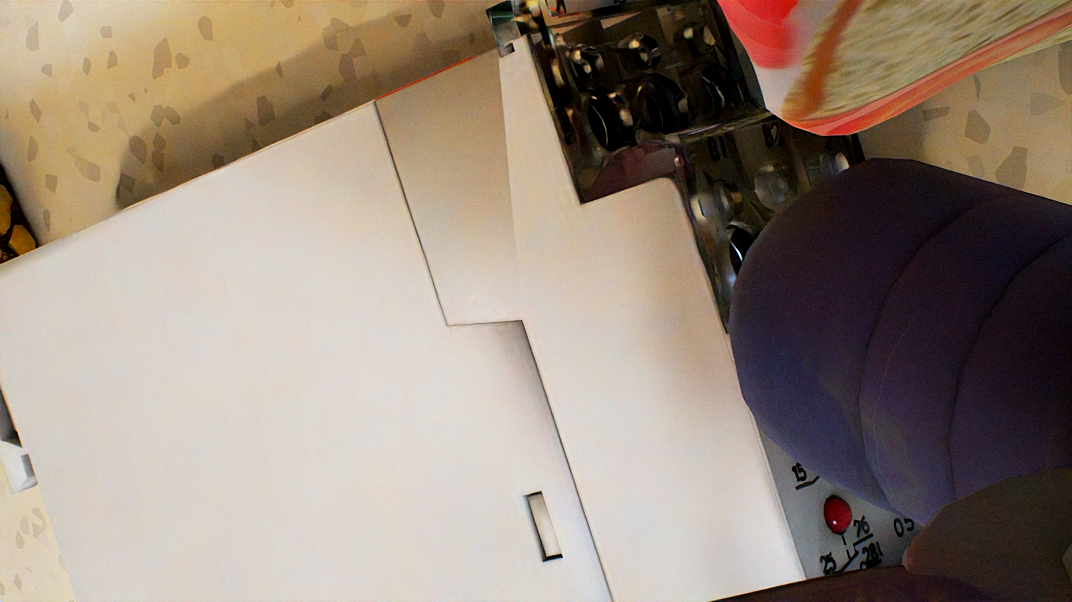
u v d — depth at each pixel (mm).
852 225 120
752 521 169
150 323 212
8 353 228
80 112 249
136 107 242
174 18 235
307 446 201
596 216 172
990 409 109
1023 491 83
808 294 120
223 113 233
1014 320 109
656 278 170
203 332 207
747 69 188
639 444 175
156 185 243
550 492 182
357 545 199
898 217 119
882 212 120
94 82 246
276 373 201
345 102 221
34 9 250
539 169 175
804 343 119
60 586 271
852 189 123
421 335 188
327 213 192
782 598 76
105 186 248
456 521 190
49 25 249
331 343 196
